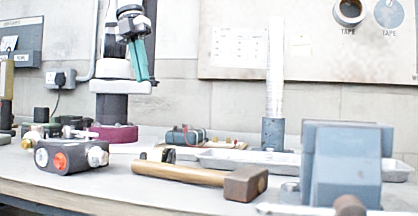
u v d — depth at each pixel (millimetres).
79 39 1342
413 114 990
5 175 557
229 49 1146
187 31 1208
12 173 576
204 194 528
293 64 1085
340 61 1042
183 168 585
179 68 1217
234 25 1141
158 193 522
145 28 740
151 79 1029
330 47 1051
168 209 463
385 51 1000
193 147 943
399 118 1004
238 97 1156
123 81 948
